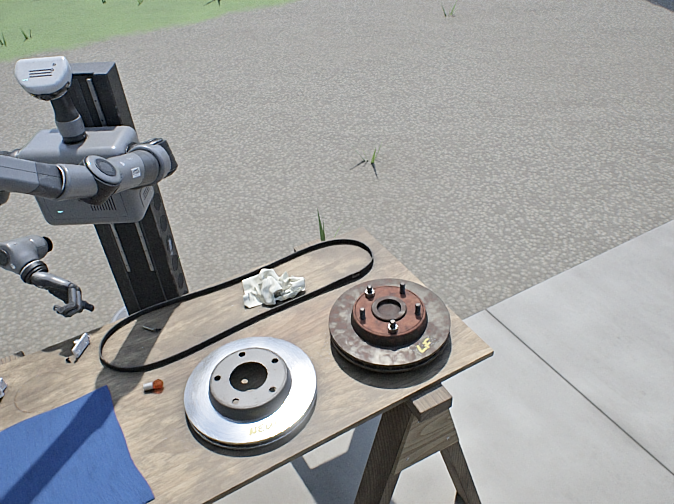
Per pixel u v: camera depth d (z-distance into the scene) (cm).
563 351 236.9
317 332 150.6
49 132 167.3
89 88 165.8
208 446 126.4
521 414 214.9
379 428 150.0
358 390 135.6
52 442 129.5
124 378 142.4
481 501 190.4
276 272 170.0
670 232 292.2
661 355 232.9
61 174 124.7
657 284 264.1
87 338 151.5
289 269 170.8
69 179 123.8
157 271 207.6
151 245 200.5
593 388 222.3
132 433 130.1
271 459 123.1
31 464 125.6
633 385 222.5
